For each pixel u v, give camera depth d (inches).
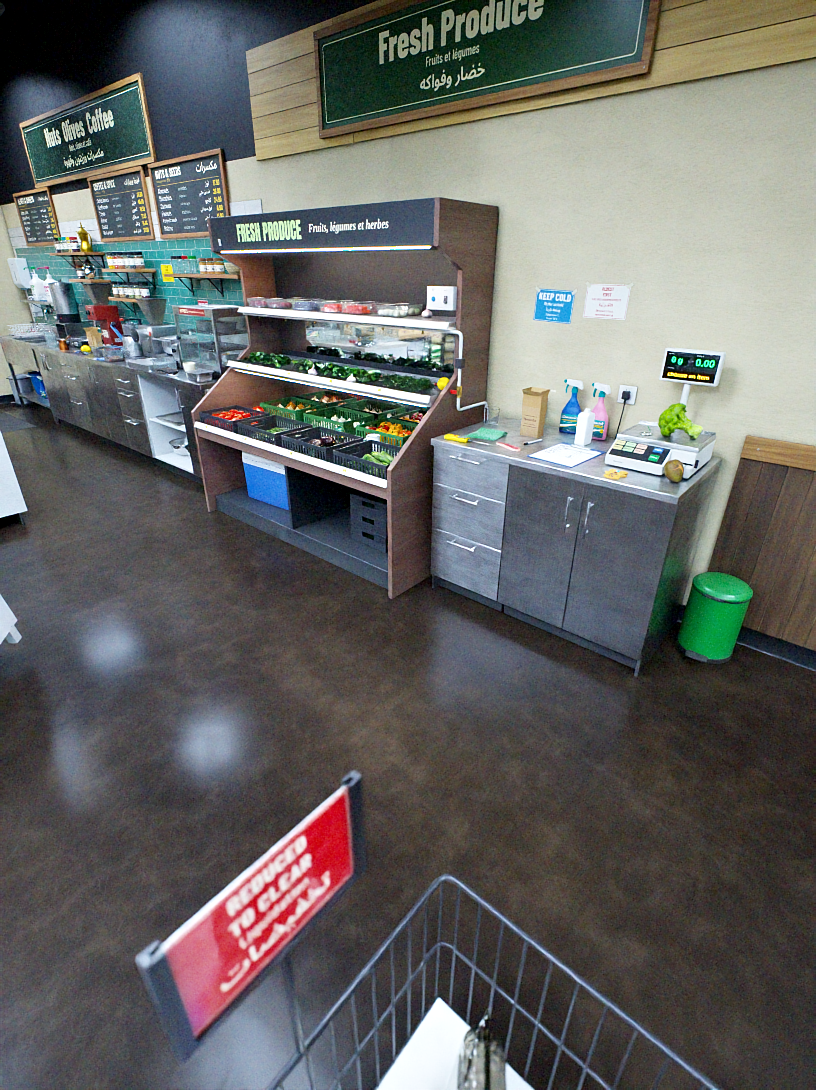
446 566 118.43
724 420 95.62
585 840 69.63
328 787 76.50
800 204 79.72
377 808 73.57
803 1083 48.88
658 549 86.38
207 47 144.38
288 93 131.65
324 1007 53.67
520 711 89.97
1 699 91.64
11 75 217.05
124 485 182.43
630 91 87.99
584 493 91.38
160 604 117.91
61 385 230.39
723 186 84.74
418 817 72.40
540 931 59.99
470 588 116.00
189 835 69.87
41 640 106.23
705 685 95.95
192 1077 48.96
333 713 89.27
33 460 205.44
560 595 101.58
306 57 125.02
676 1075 49.31
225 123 149.60
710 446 92.62
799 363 86.11
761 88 78.21
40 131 215.81
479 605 118.42
